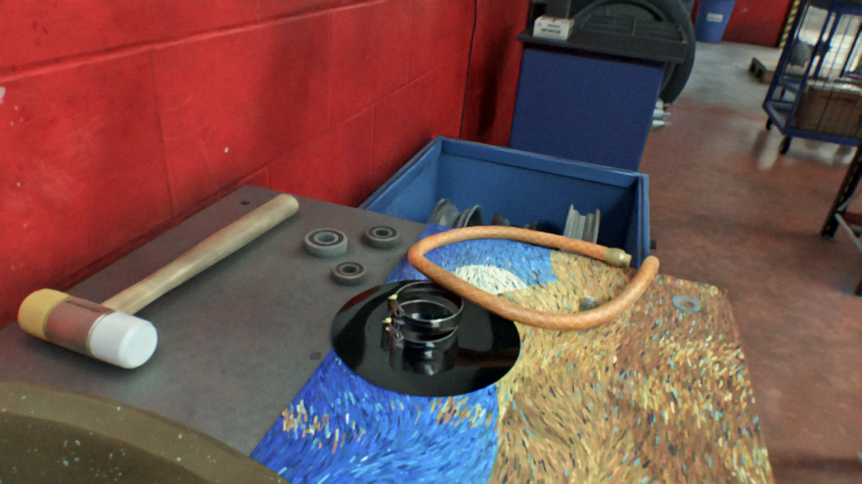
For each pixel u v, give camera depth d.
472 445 0.429
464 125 2.032
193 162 0.704
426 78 1.504
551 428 0.451
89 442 0.197
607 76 1.827
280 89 0.853
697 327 0.589
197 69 0.675
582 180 1.546
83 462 0.197
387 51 1.212
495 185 1.629
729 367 0.537
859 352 1.964
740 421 0.476
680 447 0.445
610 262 0.677
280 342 0.514
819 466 1.503
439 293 0.567
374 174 1.298
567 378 0.503
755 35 8.562
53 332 0.462
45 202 0.523
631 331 0.573
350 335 0.526
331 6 0.943
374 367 0.492
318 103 0.974
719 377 0.523
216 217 0.708
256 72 0.787
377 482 0.393
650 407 0.481
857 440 1.598
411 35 1.328
